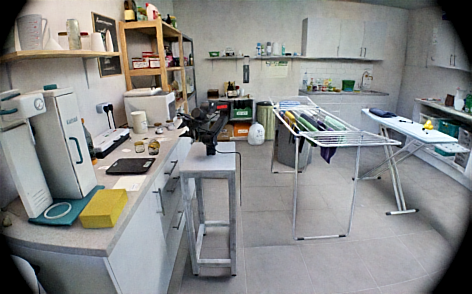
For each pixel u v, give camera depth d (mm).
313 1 3667
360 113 3794
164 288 1186
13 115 563
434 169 2830
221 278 1478
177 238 1549
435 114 3216
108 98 1701
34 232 652
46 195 755
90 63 1448
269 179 2759
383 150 3545
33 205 687
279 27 3826
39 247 618
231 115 1478
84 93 1391
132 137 1598
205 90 4204
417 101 3128
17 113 561
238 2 3672
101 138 1342
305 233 1869
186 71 4075
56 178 788
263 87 4200
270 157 3390
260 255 1664
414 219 1921
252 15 3751
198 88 4189
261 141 3812
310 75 4123
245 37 3881
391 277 1378
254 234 1879
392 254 1571
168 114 1770
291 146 2946
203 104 1259
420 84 3657
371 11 3709
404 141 3530
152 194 1093
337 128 1863
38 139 730
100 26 1526
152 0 2659
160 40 1855
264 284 1425
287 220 2037
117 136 1385
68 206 772
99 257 626
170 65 2630
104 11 1584
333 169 2971
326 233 1854
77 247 613
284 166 3091
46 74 1047
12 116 564
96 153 1208
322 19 3512
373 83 4187
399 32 3831
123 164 1124
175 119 1980
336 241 1759
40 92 673
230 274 1508
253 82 4164
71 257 629
